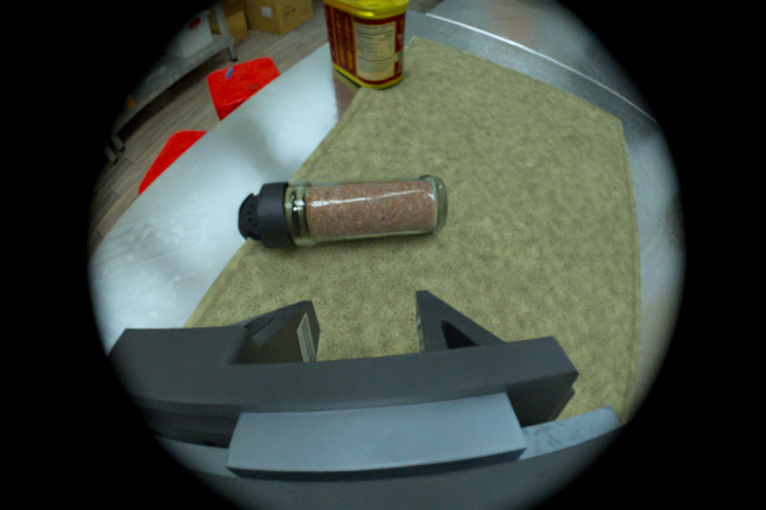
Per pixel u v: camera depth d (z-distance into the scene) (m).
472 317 0.180
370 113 0.263
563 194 0.238
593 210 0.233
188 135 0.713
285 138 0.248
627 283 0.201
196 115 1.387
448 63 0.325
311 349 0.086
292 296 0.177
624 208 0.238
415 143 0.251
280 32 1.830
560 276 0.199
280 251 0.191
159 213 0.202
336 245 0.196
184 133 0.715
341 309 0.176
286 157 0.237
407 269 0.192
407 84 0.295
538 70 0.352
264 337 0.058
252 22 1.830
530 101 0.303
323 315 0.173
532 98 0.307
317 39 1.838
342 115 0.268
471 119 0.274
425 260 0.196
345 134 0.249
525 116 0.287
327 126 0.259
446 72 0.314
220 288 0.175
